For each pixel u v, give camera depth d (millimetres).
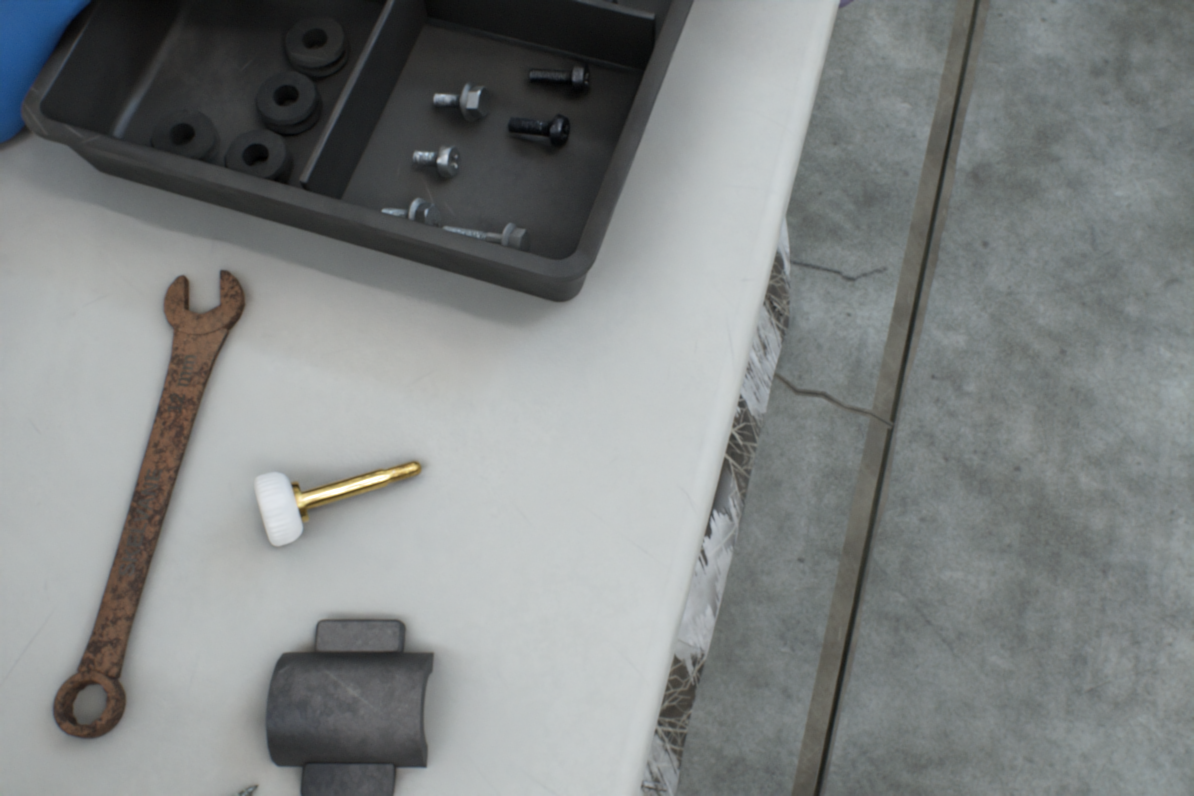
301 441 403
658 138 443
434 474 397
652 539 386
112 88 443
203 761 366
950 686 1080
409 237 386
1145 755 1052
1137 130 1289
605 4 422
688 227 428
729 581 1124
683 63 455
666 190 434
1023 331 1207
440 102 442
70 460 404
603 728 365
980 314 1216
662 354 410
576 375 408
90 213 440
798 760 1061
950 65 1329
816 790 1063
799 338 1214
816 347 1209
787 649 1098
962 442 1166
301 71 453
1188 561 1114
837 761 1060
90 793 364
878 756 1060
